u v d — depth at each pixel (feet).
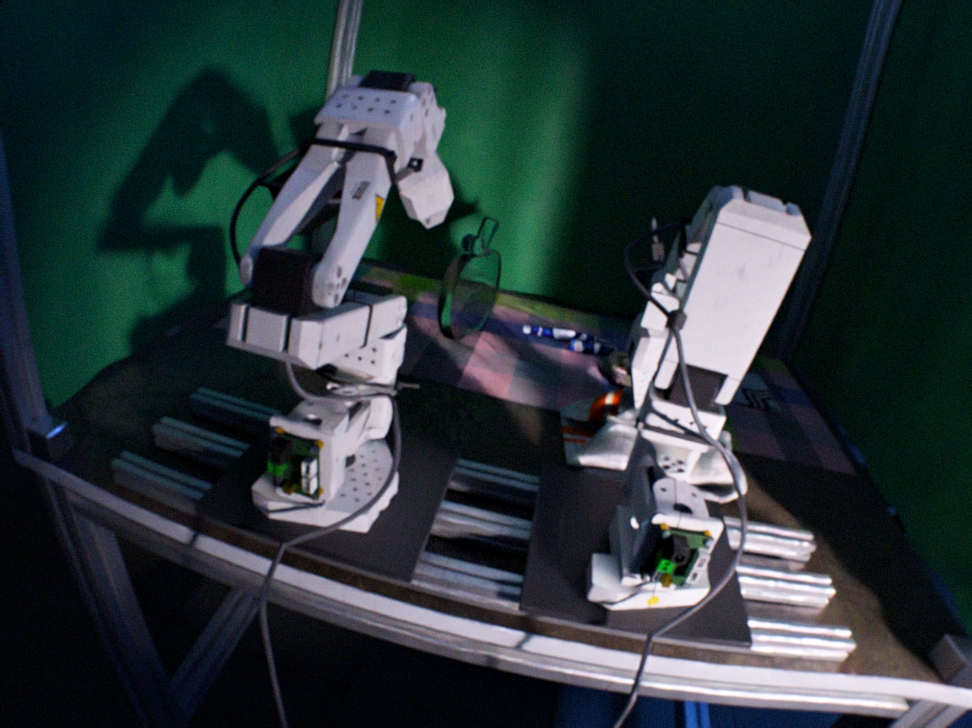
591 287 3.039
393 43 2.704
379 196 0.948
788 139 2.542
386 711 3.014
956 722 3.246
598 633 1.137
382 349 1.233
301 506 1.148
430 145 1.137
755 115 2.539
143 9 1.334
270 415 1.554
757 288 0.979
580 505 1.403
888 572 1.407
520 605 1.078
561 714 3.191
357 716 2.936
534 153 2.794
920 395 1.703
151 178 1.664
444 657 3.478
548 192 2.888
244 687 2.910
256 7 1.898
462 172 2.913
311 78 2.584
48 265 1.283
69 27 1.129
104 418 1.440
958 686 1.038
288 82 2.394
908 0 2.034
